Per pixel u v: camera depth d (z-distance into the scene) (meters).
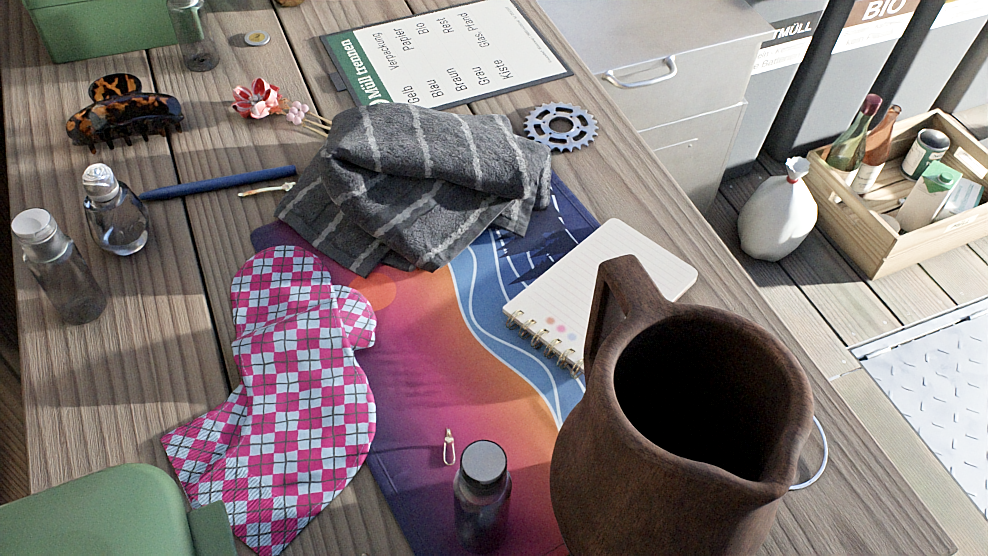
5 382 0.659
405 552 0.517
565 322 0.618
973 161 2.073
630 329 0.418
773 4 1.572
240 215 0.694
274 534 0.519
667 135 1.546
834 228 1.877
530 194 0.683
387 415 0.575
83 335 0.612
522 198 0.677
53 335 0.611
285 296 0.634
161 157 0.735
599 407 0.388
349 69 0.820
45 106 0.773
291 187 0.710
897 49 1.926
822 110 1.929
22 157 0.729
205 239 0.675
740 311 0.647
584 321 0.619
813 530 0.535
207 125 0.764
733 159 1.940
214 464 0.546
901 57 1.924
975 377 1.672
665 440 0.539
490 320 0.630
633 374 0.472
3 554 0.348
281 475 0.542
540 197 0.702
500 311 0.636
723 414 0.487
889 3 1.711
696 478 0.362
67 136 0.748
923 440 1.575
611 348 0.410
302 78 0.813
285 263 0.656
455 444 0.563
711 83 1.483
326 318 0.596
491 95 0.802
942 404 1.629
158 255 0.663
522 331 0.625
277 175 0.716
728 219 1.924
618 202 0.718
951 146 1.974
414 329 0.623
